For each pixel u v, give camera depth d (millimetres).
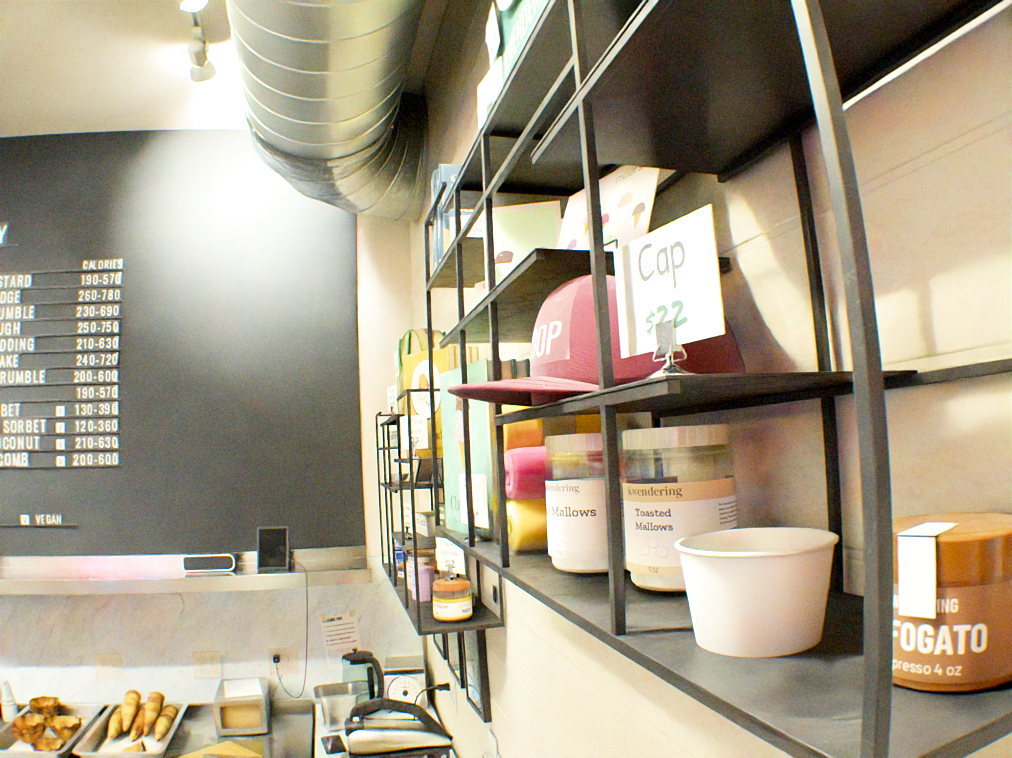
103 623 2430
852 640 359
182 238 2694
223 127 2774
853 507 479
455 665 2047
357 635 2705
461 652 1954
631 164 596
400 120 2346
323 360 2807
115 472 2526
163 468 2582
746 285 611
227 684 2434
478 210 778
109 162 2632
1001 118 335
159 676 2467
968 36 347
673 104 482
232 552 2499
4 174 2493
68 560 2426
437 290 2269
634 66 428
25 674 2306
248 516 2656
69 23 1861
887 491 214
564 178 906
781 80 443
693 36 391
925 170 399
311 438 2760
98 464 2505
